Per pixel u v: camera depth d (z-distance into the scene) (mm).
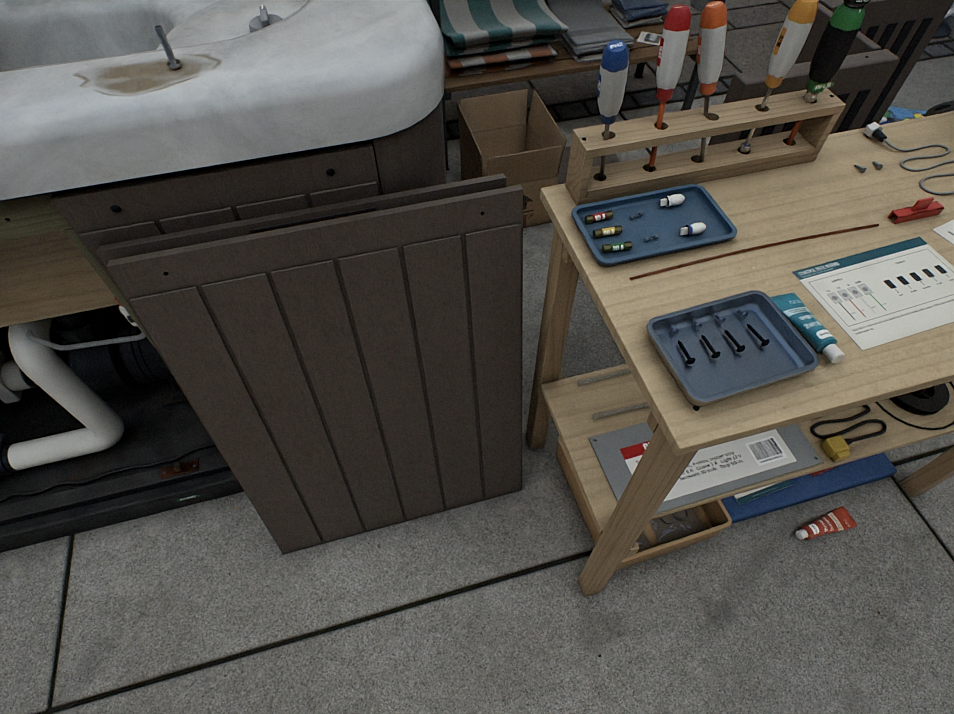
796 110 779
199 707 1090
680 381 609
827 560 1244
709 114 778
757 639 1154
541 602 1196
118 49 1913
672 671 1122
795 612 1183
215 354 846
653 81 2368
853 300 699
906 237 764
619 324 680
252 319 823
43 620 1180
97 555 1256
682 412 610
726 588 1211
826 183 829
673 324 672
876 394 622
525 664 1130
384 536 1278
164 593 1209
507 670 1124
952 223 778
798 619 1175
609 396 1136
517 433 1176
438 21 1628
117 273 728
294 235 758
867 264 734
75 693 1104
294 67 676
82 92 646
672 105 2265
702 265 735
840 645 1147
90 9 1828
